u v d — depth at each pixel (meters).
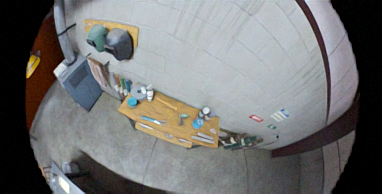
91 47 0.718
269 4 0.272
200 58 0.721
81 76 0.806
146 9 0.450
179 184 1.296
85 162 0.729
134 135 1.478
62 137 0.589
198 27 0.533
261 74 0.682
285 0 0.188
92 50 0.758
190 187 1.321
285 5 0.216
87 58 0.730
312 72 0.426
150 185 1.104
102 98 1.489
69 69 0.572
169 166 1.435
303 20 0.205
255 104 0.987
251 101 0.967
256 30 0.443
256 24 0.412
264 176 1.959
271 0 0.244
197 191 1.306
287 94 0.735
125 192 0.834
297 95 0.690
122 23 0.527
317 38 0.205
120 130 1.398
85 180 0.471
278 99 0.827
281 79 0.646
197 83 0.937
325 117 0.692
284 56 0.486
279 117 1.061
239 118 1.276
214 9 0.418
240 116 1.232
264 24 0.389
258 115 1.132
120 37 0.492
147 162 1.323
